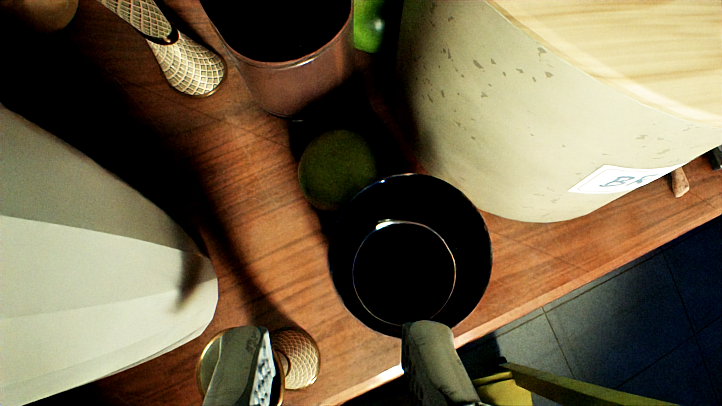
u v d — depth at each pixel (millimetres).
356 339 275
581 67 135
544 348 1273
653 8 138
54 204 93
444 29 159
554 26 126
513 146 208
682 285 1476
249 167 257
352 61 261
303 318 264
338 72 243
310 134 276
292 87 221
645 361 1391
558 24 126
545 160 211
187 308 181
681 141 175
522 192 260
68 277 95
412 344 103
